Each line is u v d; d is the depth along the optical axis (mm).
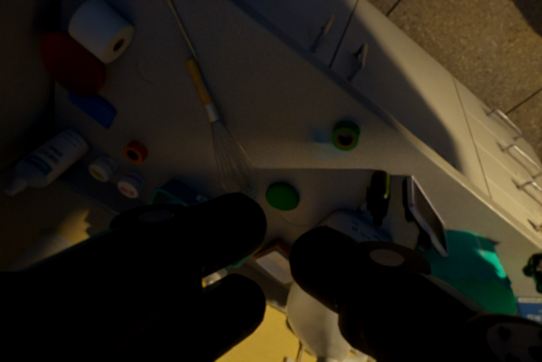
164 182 810
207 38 537
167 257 72
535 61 1198
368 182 646
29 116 709
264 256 821
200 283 86
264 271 958
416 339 67
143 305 63
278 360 869
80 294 53
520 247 653
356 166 629
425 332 66
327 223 700
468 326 61
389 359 71
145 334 83
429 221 594
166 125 686
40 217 745
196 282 83
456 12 1164
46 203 768
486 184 749
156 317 71
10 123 665
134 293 61
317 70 525
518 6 1104
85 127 754
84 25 493
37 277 52
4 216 707
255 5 589
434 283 79
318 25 712
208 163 727
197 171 753
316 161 646
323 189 689
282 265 873
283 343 904
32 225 727
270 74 551
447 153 710
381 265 87
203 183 775
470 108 1078
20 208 732
